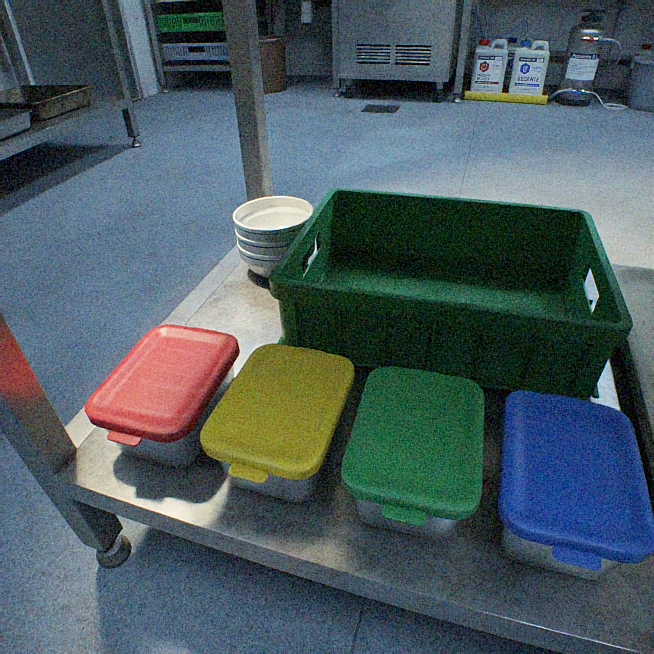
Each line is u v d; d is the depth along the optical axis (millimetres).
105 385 484
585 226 650
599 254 576
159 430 435
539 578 387
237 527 435
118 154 2083
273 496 460
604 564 393
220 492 466
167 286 1183
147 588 600
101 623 566
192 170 1864
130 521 677
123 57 2805
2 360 405
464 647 534
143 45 2950
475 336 523
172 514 447
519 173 1729
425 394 465
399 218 762
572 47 2417
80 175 1883
